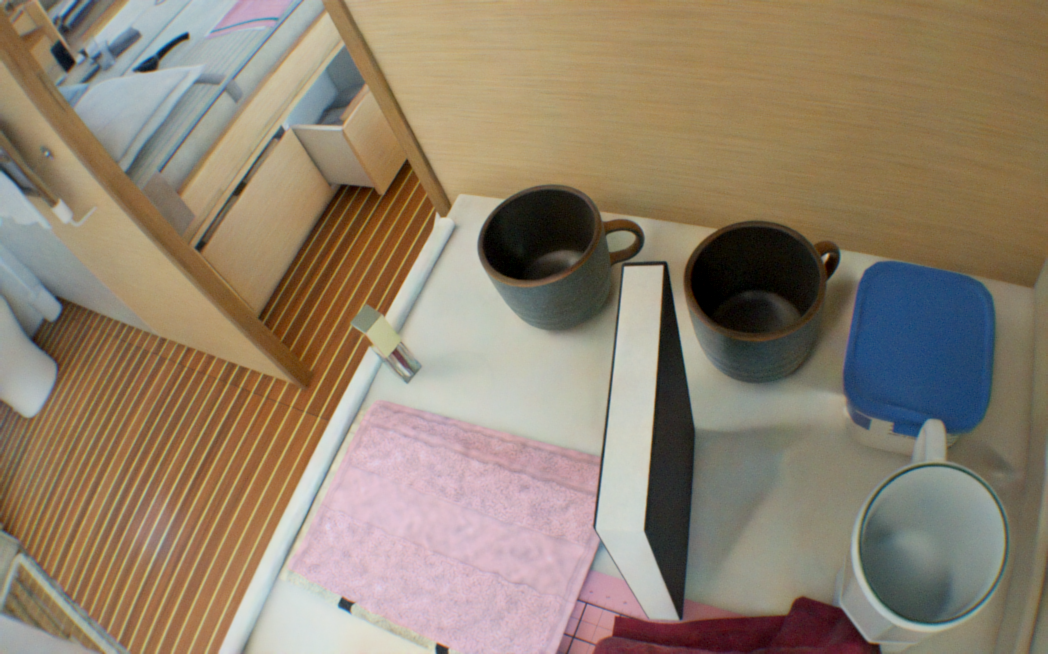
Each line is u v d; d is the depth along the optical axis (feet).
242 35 5.975
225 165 5.600
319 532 1.764
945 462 1.050
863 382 1.393
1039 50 1.122
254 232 6.063
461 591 1.579
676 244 2.020
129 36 6.972
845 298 1.776
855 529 1.045
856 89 1.476
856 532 1.040
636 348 1.102
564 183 2.223
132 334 6.972
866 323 1.462
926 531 1.242
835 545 1.454
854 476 1.524
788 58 1.491
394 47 1.966
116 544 5.525
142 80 5.391
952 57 1.272
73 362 7.070
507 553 1.598
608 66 1.738
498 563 1.590
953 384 1.326
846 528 1.466
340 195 7.137
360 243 6.652
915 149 1.535
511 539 1.617
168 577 5.203
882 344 1.425
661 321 1.119
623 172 2.069
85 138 3.579
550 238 2.029
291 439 5.629
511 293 1.777
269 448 5.640
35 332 7.682
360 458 1.855
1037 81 1.188
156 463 5.898
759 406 1.688
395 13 1.842
